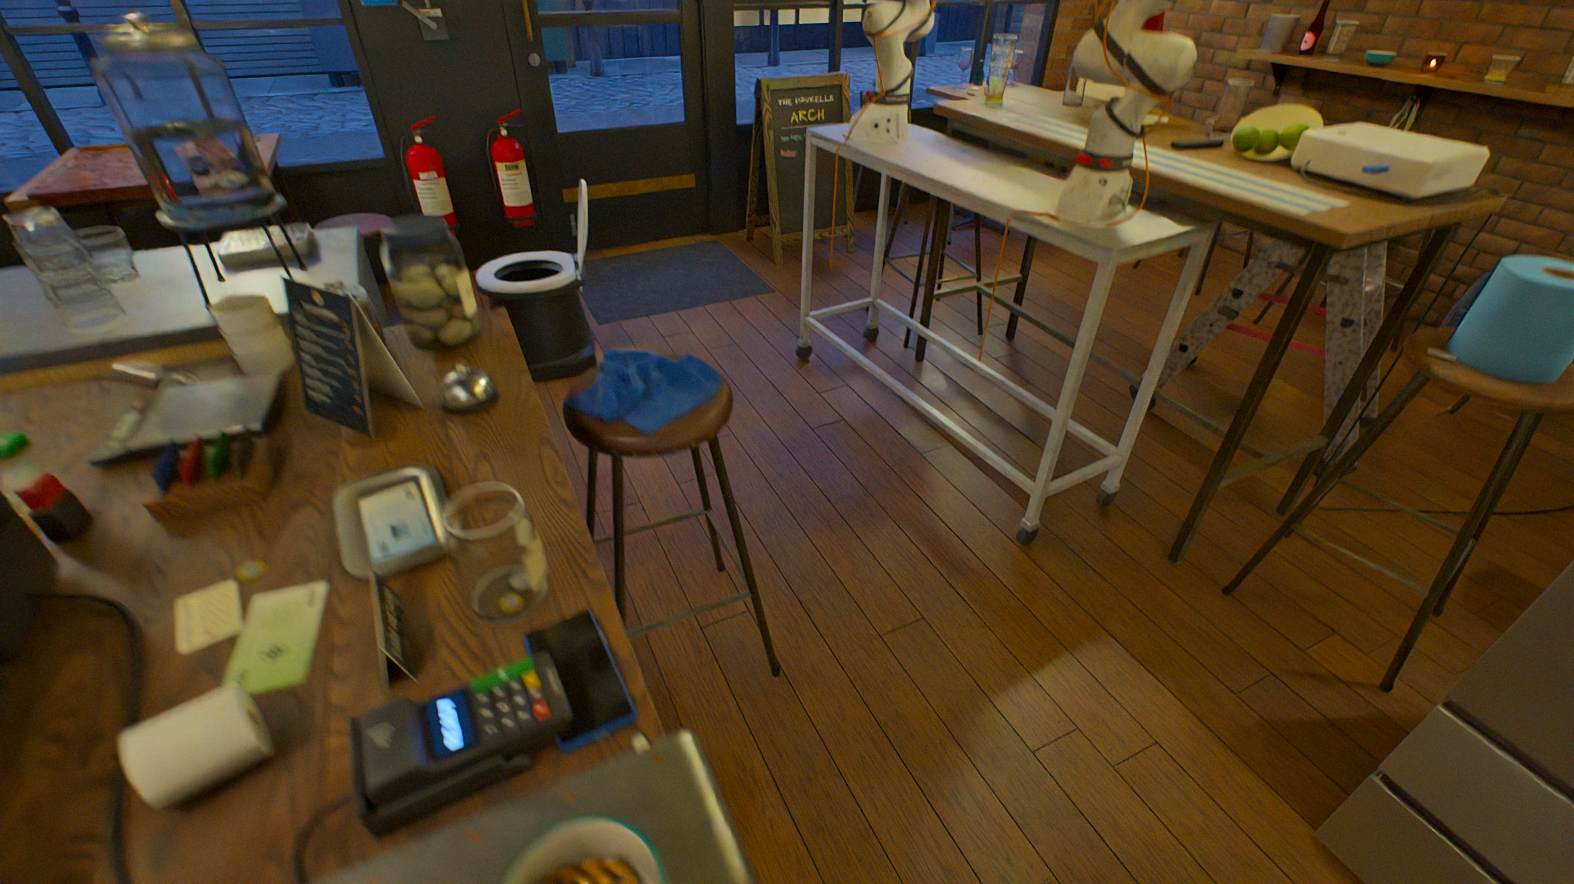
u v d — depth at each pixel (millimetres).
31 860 563
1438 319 3273
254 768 627
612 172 3744
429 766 583
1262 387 1672
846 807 1456
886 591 1934
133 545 847
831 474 2347
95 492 926
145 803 600
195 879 553
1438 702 1676
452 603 782
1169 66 1499
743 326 3212
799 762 1533
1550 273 1388
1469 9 2920
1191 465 2414
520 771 628
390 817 571
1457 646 1810
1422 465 2432
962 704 1654
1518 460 1590
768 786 1489
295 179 3146
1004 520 2174
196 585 798
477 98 3277
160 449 977
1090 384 2840
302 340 1025
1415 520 2201
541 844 361
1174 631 1836
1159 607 1901
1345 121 3406
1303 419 2654
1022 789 1492
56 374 1174
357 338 968
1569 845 1032
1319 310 2522
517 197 3425
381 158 3232
